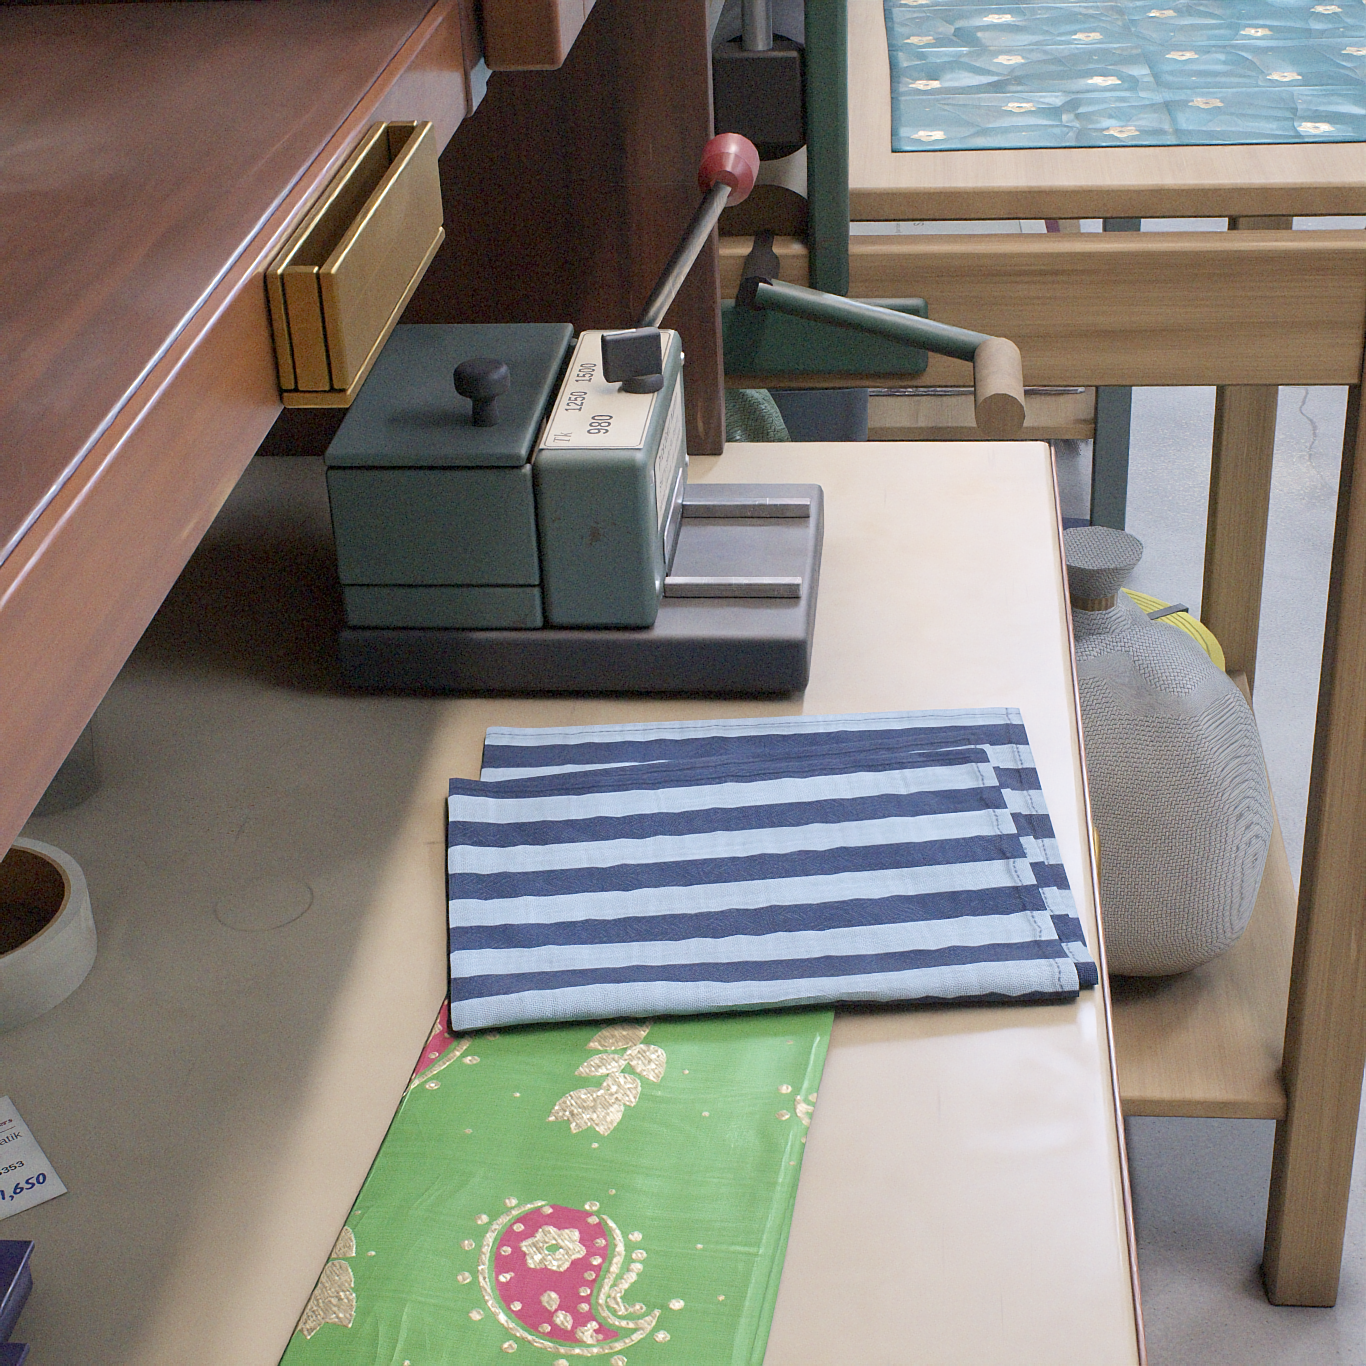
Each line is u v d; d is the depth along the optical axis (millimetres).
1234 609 2228
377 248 394
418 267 428
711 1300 653
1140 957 1762
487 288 1131
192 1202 702
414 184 422
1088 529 1742
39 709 277
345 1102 739
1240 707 1734
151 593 317
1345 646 1515
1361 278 1402
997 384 1320
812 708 942
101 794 908
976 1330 643
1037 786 879
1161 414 3284
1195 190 1415
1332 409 3273
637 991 761
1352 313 1412
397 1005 782
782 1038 753
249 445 361
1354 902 1608
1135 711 1704
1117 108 1554
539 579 934
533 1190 695
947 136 1515
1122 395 2727
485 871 840
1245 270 1406
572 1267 666
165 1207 700
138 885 852
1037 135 1509
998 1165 701
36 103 452
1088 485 3090
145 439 314
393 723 946
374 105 442
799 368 1457
